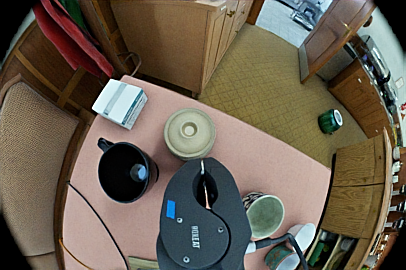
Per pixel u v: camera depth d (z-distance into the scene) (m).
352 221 0.507
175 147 0.252
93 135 0.290
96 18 0.246
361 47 0.595
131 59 0.925
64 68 0.384
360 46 0.610
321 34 0.937
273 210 0.243
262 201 0.275
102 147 0.187
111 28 0.541
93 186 0.257
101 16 0.394
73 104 0.557
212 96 1.199
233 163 0.309
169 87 1.184
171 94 0.338
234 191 0.100
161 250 0.068
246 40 1.499
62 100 0.456
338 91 1.305
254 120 1.179
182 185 0.111
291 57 1.540
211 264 0.053
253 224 0.254
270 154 0.323
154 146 0.301
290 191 0.303
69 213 0.218
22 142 0.164
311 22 1.937
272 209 0.248
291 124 1.218
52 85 0.343
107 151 0.180
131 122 0.297
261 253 0.252
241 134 0.328
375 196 0.362
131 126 0.304
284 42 1.644
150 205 0.266
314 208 0.294
